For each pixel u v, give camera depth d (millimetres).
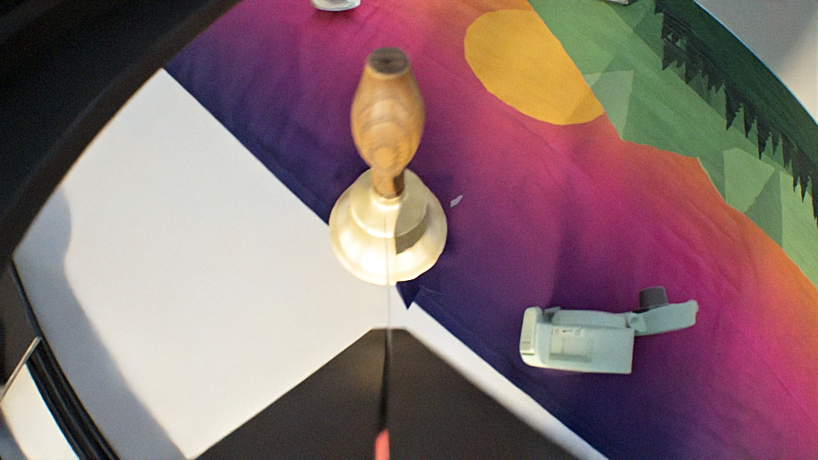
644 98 308
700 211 271
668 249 256
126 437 178
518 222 251
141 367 196
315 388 56
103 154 243
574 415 211
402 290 223
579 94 297
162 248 224
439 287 227
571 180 266
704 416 212
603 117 291
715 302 244
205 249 227
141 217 230
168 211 233
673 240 259
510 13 326
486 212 251
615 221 259
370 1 315
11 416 161
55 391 162
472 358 220
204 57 281
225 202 239
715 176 287
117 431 178
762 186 294
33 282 201
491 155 266
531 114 283
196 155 249
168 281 217
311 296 224
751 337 236
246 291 221
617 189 268
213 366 203
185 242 227
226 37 290
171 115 259
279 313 219
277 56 284
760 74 372
